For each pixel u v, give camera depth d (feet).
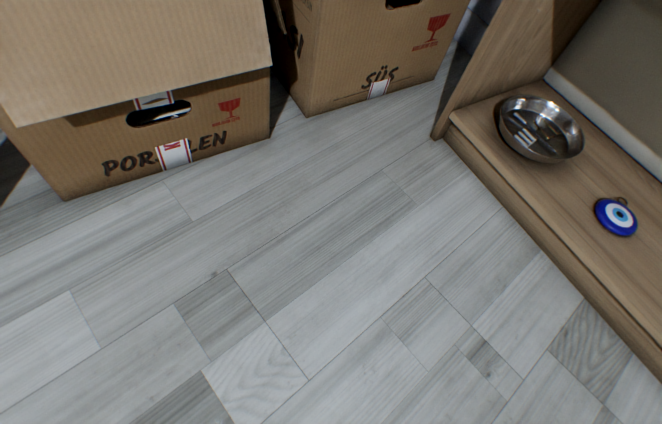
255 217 1.903
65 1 1.129
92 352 1.466
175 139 1.828
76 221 1.741
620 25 2.031
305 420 1.457
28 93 1.193
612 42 2.091
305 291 1.735
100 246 1.696
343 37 1.958
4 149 1.884
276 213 1.935
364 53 2.135
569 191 1.979
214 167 2.028
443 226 2.059
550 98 2.403
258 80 1.804
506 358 1.716
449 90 2.717
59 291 1.566
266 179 2.039
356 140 2.303
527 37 1.958
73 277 1.605
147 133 1.712
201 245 1.776
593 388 1.705
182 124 1.775
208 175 1.994
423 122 2.488
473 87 2.091
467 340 1.733
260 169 2.069
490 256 2.002
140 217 1.803
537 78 2.462
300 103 2.318
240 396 1.465
